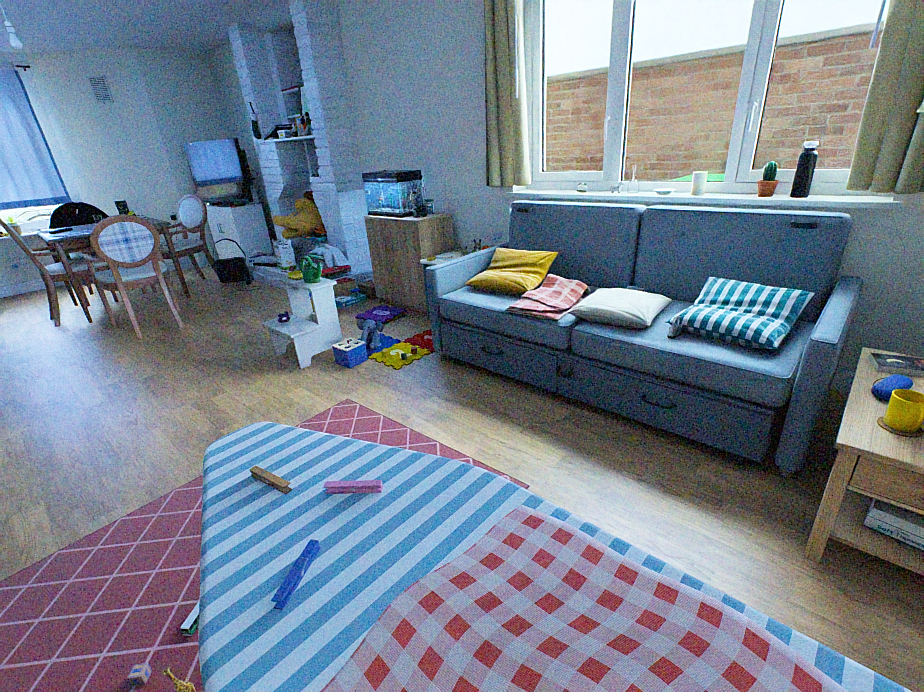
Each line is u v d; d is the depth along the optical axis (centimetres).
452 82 320.7
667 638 38.0
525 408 233.5
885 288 204.3
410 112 356.7
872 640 120.2
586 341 210.6
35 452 225.8
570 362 221.7
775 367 166.9
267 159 471.2
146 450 221.2
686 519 161.1
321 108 383.4
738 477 178.4
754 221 210.6
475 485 56.5
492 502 53.7
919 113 170.3
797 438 164.8
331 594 44.0
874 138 181.2
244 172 493.9
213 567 47.8
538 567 45.1
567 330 218.4
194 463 209.3
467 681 36.0
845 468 127.3
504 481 56.8
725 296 203.2
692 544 151.4
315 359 305.0
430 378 269.9
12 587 152.5
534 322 228.3
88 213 477.0
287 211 497.9
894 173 177.9
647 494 173.3
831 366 151.6
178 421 243.9
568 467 190.2
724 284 207.3
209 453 66.3
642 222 245.5
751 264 216.0
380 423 228.4
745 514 161.4
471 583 43.9
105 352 340.7
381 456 63.0
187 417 247.0
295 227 456.7
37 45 452.1
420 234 338.4
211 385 280.0
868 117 180.0
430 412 235.9
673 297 244.4
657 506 167.5
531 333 231.2
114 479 202.4
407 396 252.3
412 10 322.0
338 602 43.1
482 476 57.9
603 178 288.3
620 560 45.2
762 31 213.4
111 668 125.8
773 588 135.3
